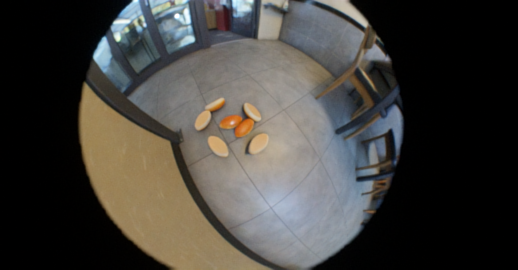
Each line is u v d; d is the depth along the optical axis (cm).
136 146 14.1
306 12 45.8
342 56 52.8
